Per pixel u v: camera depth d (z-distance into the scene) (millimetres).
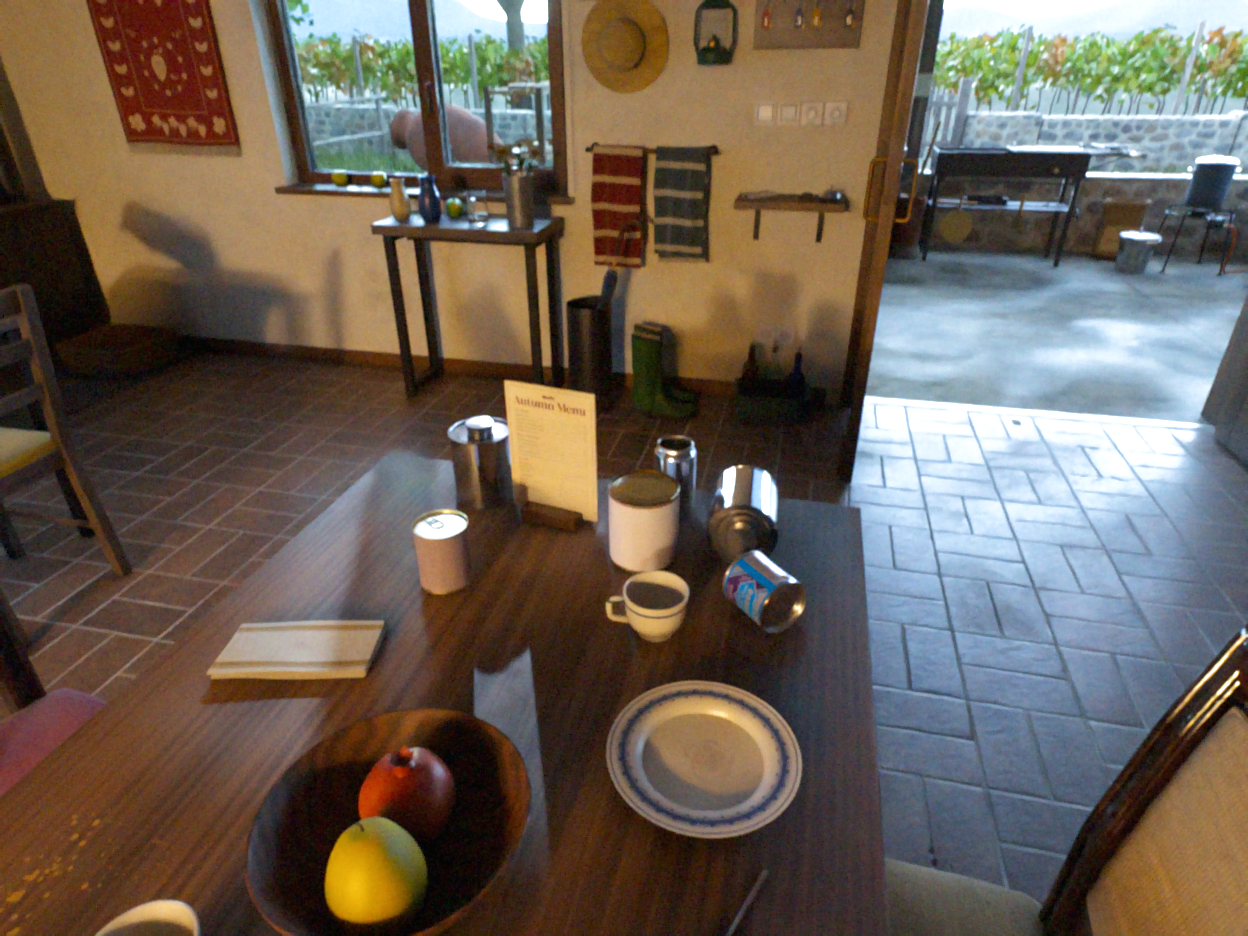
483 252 3581
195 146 3651
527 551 1148
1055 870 1513
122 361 3771
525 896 676
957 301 5033
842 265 3238
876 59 2873
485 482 1236
